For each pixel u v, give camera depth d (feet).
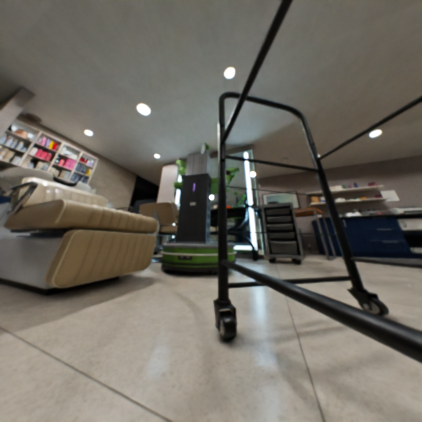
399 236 7.087
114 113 6.442
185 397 0.639
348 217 8.059
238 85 5.241
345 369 0.791
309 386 0.694
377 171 9.776
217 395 0.649
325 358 0.865
